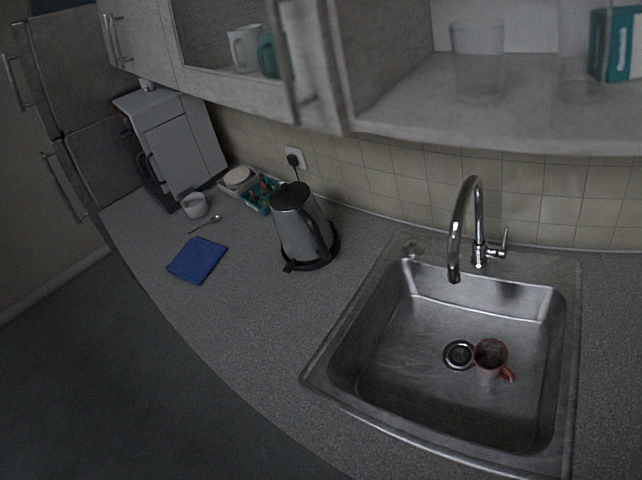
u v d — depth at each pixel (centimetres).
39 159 92.2
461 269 64.1
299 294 56.5
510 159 64.7
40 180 89.9
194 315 44.2
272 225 79.8
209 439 44.2
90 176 69.2
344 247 73.0
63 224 95.8
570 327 43.6
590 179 58.7
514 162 64.5
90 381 45.4
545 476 17.7
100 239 115.9
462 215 45.5
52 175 56.8
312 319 50.0
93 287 89.6
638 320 40.3
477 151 67.2
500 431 31.8
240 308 49.5
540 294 56.2
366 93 40.0
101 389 44.8
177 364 69.1
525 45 57.0
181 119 87.8
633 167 54.5
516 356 49.0
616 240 59.3
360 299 56.3
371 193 84.3
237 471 36.9
